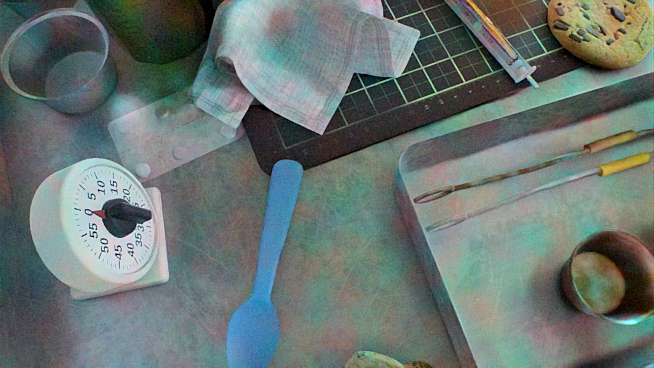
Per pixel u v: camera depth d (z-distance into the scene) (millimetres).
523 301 325
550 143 365
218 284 331
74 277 268
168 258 337
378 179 357
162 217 342
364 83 381
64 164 362
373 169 359
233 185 356
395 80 382
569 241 339
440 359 314
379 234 342
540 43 393
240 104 362
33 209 265
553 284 328
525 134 360
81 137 370
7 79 342
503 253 336
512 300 325
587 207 347
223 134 366
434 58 389
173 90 383
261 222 346
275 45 378
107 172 299
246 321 318
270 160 359
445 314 304
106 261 275
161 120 374
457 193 351
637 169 357
